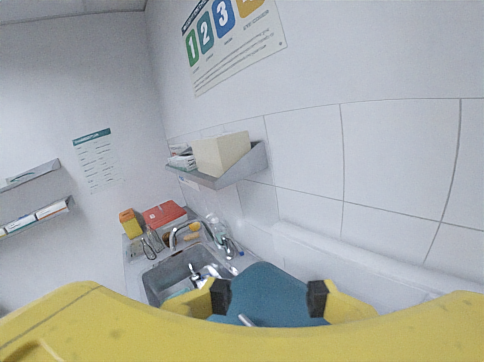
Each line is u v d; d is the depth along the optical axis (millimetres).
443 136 144
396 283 214
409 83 164
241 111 489
